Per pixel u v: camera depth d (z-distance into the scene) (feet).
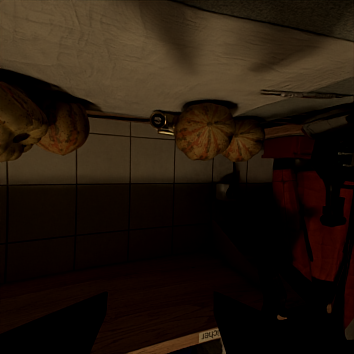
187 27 0.561
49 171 2.130
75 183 2.209
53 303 1.773
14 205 2.064
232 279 2.136
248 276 2.150
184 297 1.834
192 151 1.144
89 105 1.364
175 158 2.550
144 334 1.468
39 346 0.228
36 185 2.105
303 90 1.009
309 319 0.708
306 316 0.715
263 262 0.850
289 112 1.432
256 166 2.954
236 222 2.909
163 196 2.533
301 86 0.960
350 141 1.445
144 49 0.673
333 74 0.848
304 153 2.466
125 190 2.378
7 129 0.856
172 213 2.587
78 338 0.302
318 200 2.801
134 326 1.531
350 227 2.722
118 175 2.342
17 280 2.106
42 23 0.592
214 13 0.516
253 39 0.610
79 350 0.310
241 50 0.664
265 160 2.996
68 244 2.232
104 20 0.554
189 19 0.533
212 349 1.856
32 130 0.975
